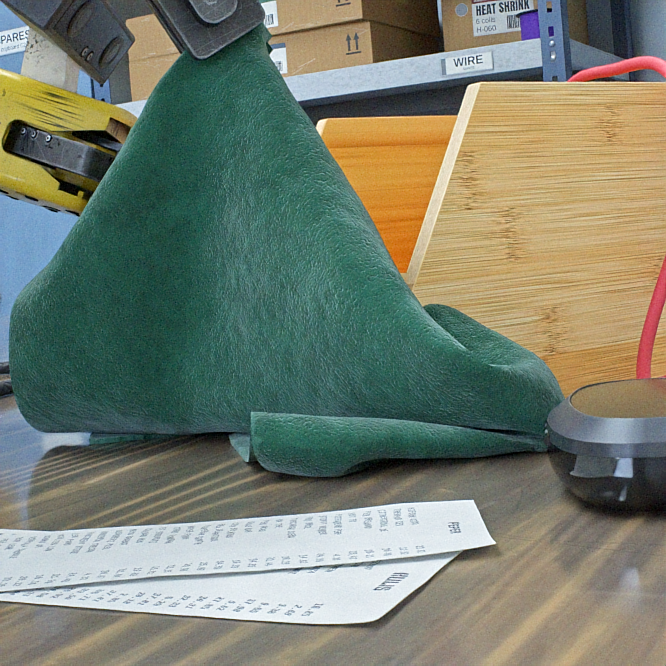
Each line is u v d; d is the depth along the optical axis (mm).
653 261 497
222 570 274
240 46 439
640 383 347
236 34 434
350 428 370
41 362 463
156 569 282
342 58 2003
